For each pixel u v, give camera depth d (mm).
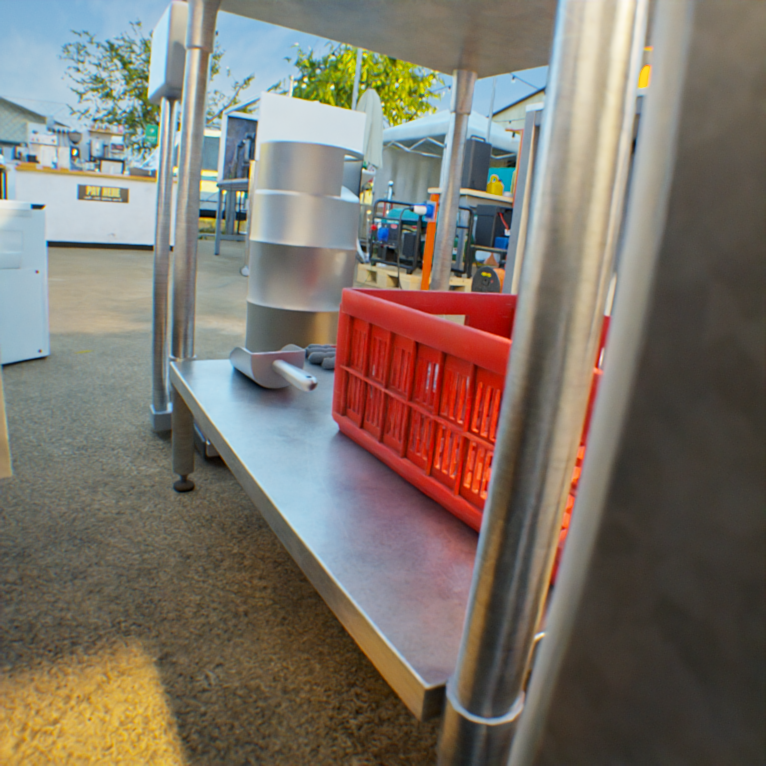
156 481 949
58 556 697
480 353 443
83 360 1586
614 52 195
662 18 120
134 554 734
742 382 84
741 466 84
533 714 165
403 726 522
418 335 509
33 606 597
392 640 327
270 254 1131
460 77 1034
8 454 242
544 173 216
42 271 1485
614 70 197
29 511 786
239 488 973
